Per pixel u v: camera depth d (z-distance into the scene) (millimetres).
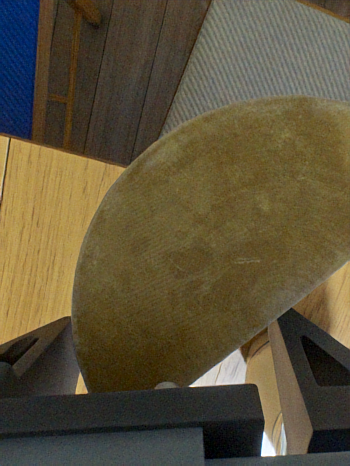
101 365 109
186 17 944
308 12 550
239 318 105
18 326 335
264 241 105
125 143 1019
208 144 109
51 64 957
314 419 87
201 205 108
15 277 322
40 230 312
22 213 308
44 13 558
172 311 107
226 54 555
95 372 110
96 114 995
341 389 93
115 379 109
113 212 111
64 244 316
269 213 106
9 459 64
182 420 65
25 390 86
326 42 558
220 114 110
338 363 100
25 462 64
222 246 106
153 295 108
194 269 107
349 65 567
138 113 1000
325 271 103
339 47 561
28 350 98
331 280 338
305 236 104
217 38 550
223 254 106
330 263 103
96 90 979
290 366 102
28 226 311
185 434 65
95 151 1021
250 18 543
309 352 111
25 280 323
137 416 66
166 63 970
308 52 559
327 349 104
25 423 67
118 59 962
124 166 313
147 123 1008
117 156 1027
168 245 108
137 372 108
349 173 104
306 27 552
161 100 994
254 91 571
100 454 64
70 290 328
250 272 105
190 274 107
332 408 89
